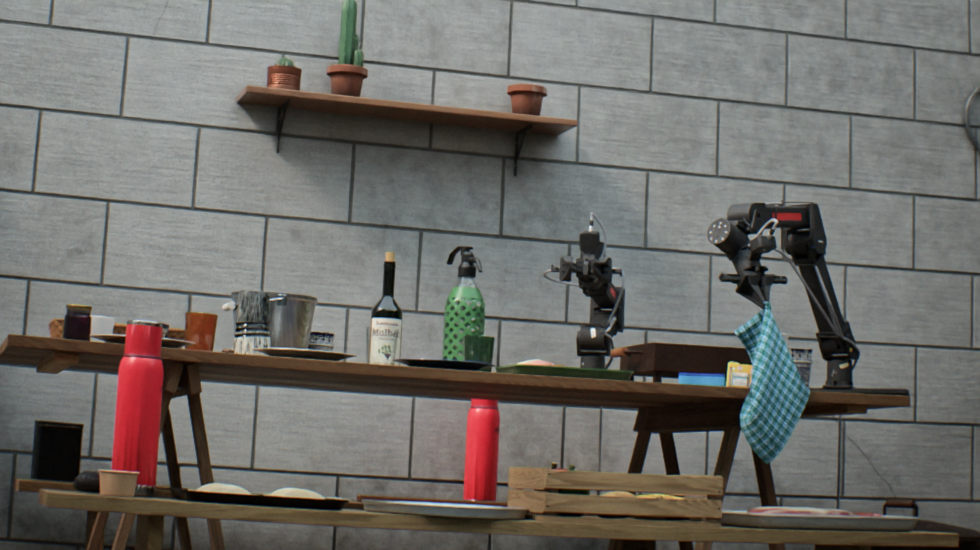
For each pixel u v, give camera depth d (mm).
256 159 5034
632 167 5309
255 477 4846
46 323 4795
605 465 5095
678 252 5290
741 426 4012
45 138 4899
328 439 4917
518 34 5307
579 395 4211
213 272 4938
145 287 4883
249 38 5103
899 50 5611
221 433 4849
